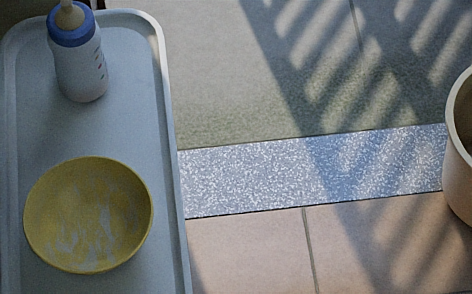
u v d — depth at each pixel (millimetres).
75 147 1183
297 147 2048
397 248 1942
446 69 2140
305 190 2002
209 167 2026
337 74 2134
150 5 2220
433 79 2128
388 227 1963
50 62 1240
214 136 2062
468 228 1962
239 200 1991
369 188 2004
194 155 2040
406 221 1969
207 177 2016
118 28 1264
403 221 1969
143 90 1220
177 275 1104
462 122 1952
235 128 2072
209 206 1985
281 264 1927
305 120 2080
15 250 1118
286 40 2175
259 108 2095
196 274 1917
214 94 2111
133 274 1106
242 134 2065
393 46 2168
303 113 2088
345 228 1962
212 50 2164
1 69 1218
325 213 1978
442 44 2171
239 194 1997
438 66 2144
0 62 1223
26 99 1214
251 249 1942
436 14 2209
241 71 2139
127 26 1265
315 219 1972
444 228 1962
